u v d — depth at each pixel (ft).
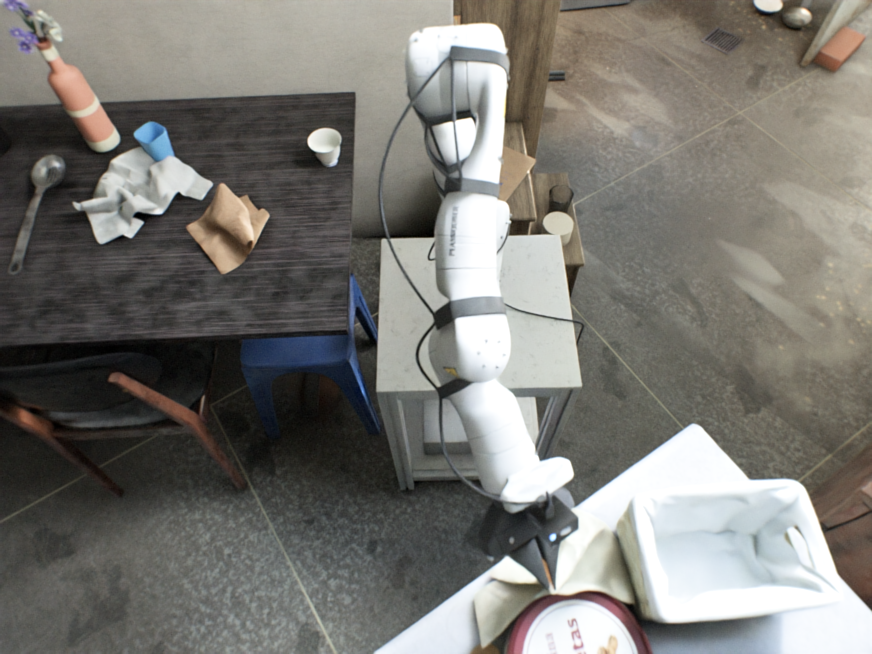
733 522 3.038
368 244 7.773
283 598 5.737
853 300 7.271
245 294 4.602
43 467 6.390
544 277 4.566
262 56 5.553
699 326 7.123
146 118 5.558
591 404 6.660
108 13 5.143
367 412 6.111
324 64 5.653
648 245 7.709
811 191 8.113
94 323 4.493
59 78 4.750
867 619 2.933
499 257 3.782
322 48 5.512
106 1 5.055
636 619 2.715
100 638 5.590
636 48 9.605
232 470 5.912
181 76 5.692
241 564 5.891
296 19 5.265
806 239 7.724
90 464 5.675
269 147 5.357
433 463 5.857
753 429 6.496
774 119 8.789
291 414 6.647
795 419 6.544
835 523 3.917
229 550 5.956
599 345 7.016
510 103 6.403
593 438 6.469
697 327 7.116
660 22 9.919
